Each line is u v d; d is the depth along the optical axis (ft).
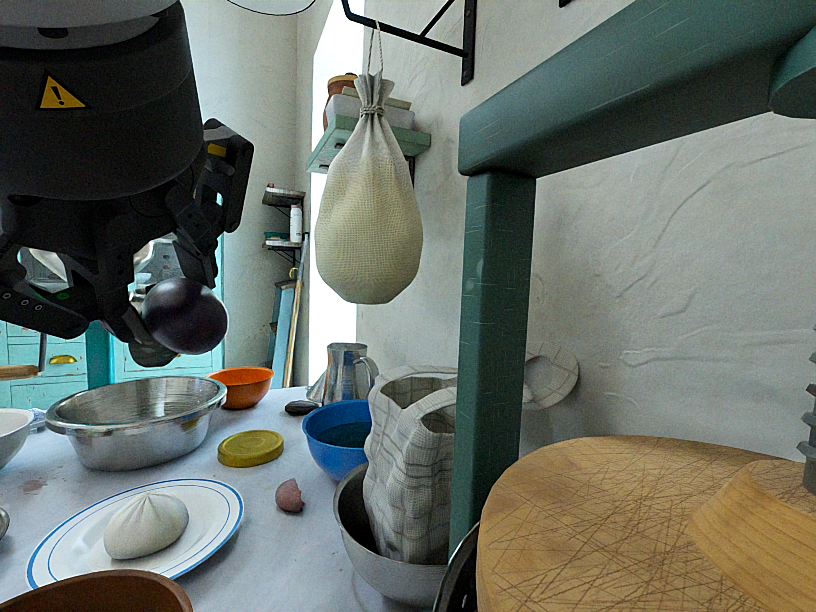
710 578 0.288
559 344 1.340
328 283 1.630
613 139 0.483
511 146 0.553
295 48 7.747
